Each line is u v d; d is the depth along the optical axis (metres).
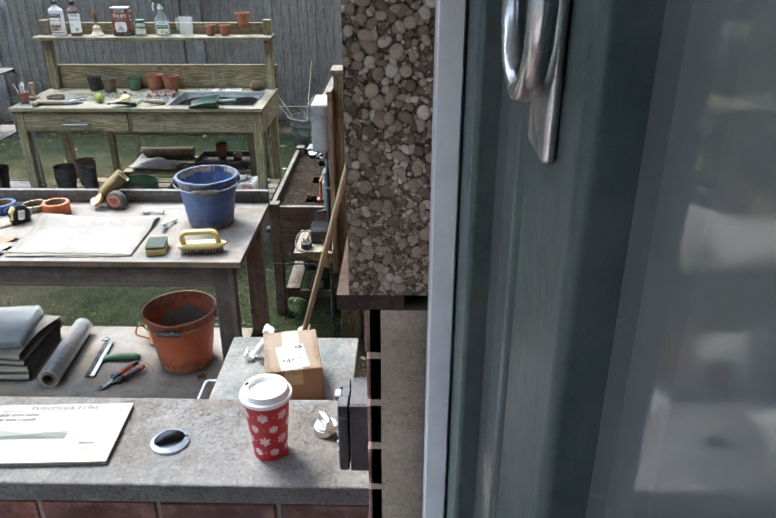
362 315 3.617
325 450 1.352
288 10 6.807
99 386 2.710
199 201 2.536
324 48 6.951
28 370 2.747
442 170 0.754
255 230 2.604
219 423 1.427
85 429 1.396
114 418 1.427
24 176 5.657
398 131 0.808
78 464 1.316
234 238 2.535
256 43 6.946
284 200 3.558
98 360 2.858
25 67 7.105
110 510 1.330
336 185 3.048
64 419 1.425
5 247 2.456
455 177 0.757
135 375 2.775
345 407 1.058
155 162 5.268
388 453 1.008
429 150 0.817
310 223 3.416
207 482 1.275
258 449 1.314
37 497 1.291
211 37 4.383
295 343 1.976
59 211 2.715
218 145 5.323
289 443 1.371
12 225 2.653
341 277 0.945
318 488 1.266
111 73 4.639
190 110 4.137
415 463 1.015
